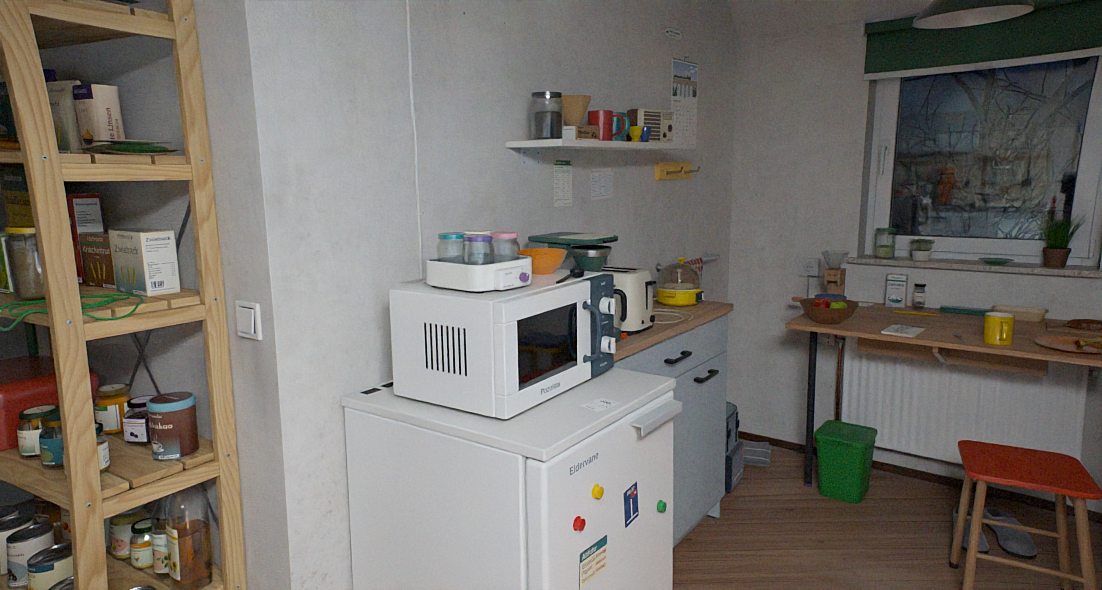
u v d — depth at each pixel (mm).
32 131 1318
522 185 2172
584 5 2354
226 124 1523
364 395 1683
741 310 3560
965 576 2262
